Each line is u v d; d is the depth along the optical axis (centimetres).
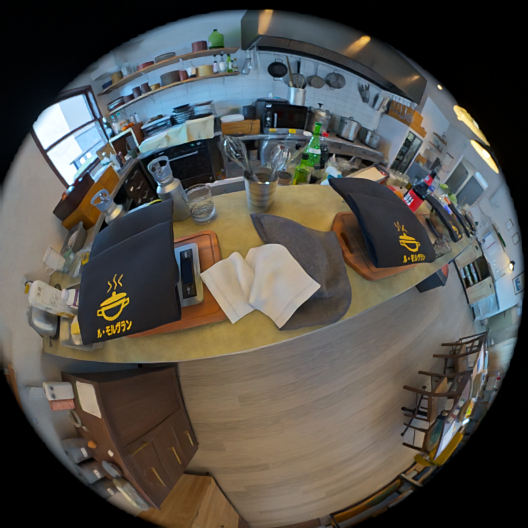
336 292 33.1
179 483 39.4
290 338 30.9
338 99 102.0
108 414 29.2
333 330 123.7
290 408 97.8
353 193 30.1
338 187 32.4
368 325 123.4
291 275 32.2
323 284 31.8
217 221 43.6
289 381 108.0
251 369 112.8
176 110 88.8
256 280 31.6
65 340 25.0
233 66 55.0
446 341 100.0
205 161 139.3
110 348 28.3
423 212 49.3
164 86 54.8
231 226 42.7
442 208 35.6
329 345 118.6
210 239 38.9
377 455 55.8
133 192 108.2
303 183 65.4
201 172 151.1
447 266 93.4
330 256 37.6
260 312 33.2
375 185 31.9
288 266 33.0
